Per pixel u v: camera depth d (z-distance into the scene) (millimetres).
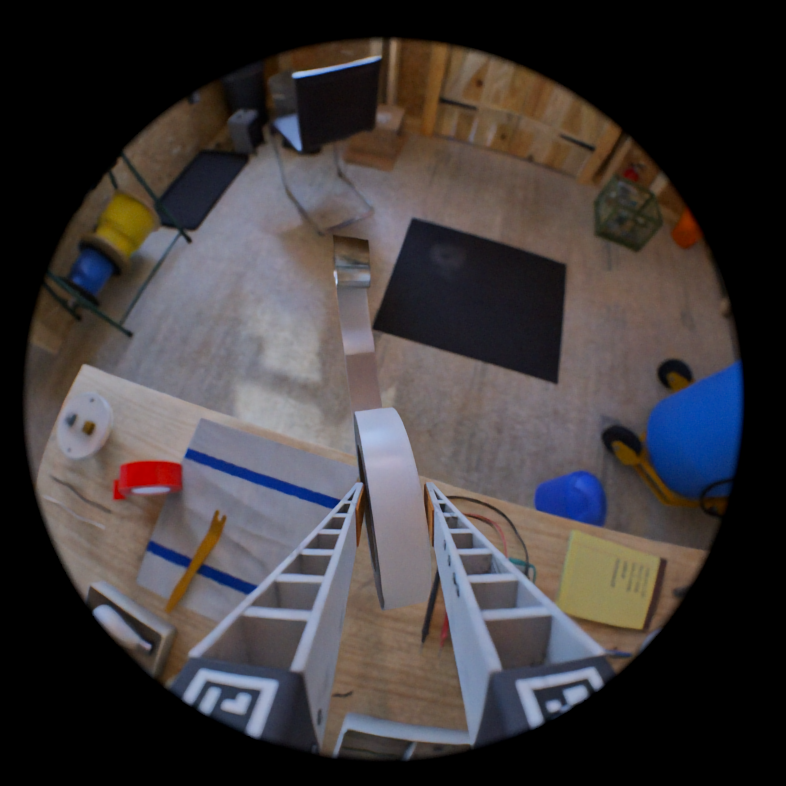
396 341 1530
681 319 1694
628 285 1739
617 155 1741
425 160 1973
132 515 448
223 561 437
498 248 1747
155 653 382
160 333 1482
